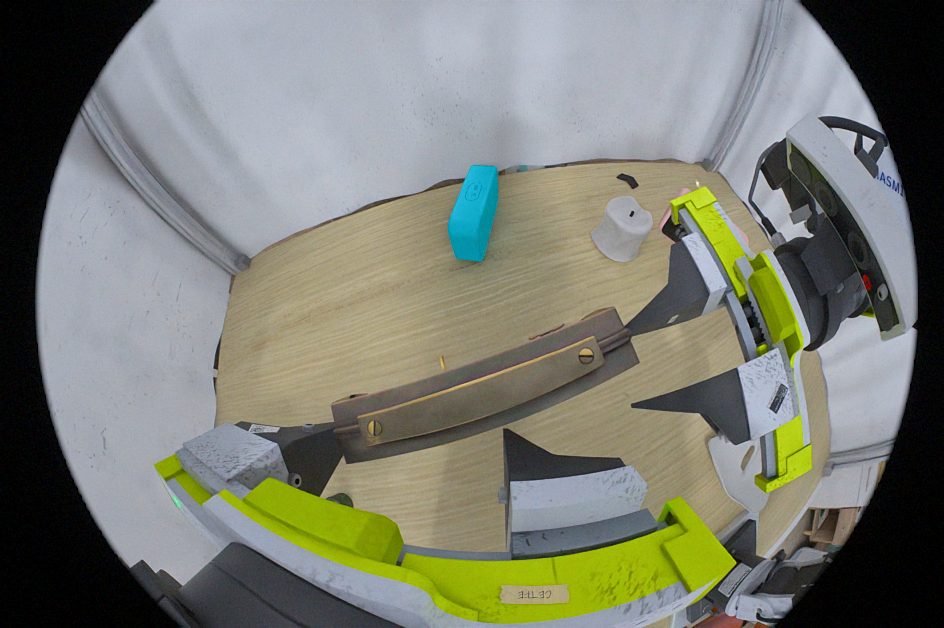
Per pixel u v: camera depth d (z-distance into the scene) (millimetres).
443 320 325
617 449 233
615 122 365
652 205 381
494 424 98
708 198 110
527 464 70
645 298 308
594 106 331
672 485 197
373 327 330
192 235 276
